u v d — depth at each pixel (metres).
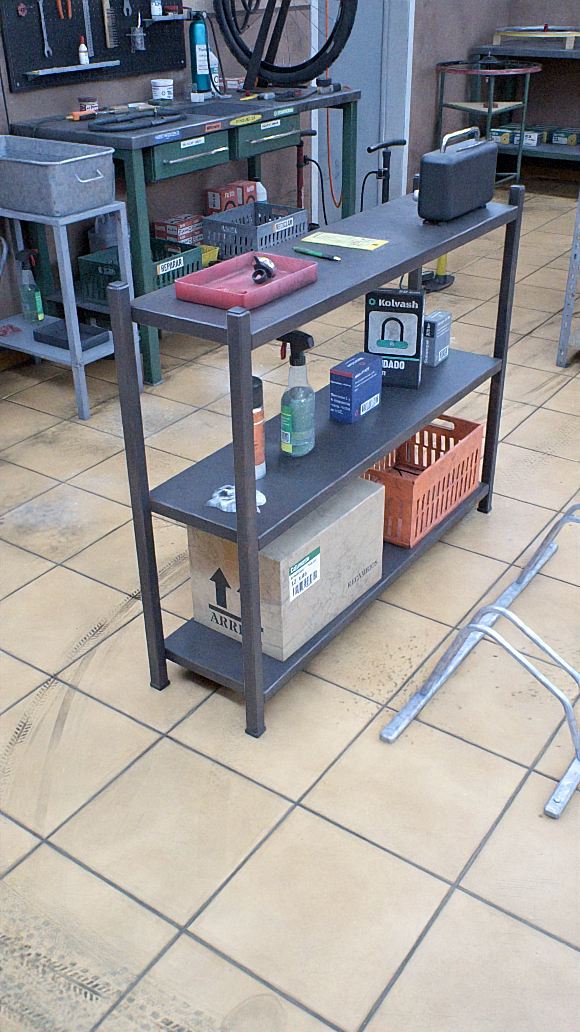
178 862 1.753
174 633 2.181
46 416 3.462
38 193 3.091
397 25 5.634
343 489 2.214
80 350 3.309
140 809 1.864
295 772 1.942
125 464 3.128
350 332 4.184
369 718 2.076
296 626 2.086
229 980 1.551
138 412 1.834
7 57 3.458
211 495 1.950
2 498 2.942
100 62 3.808
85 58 3.670
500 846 1.775
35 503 2.913
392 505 2.663
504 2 6.514
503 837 1.793
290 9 4.698
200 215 4.580
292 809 1.861
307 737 2.028
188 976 1.558
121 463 3.134
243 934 1.623
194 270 3.813
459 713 2.086
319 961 1.578
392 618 2.386
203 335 1.668
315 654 2.147
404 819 1.833
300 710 2.101
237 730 2.050
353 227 2.211
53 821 1.841
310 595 2.096
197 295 1.730
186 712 2.101
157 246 3.935
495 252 5.258
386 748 1.997
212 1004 1.516
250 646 1.909
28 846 1.790
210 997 1.526
